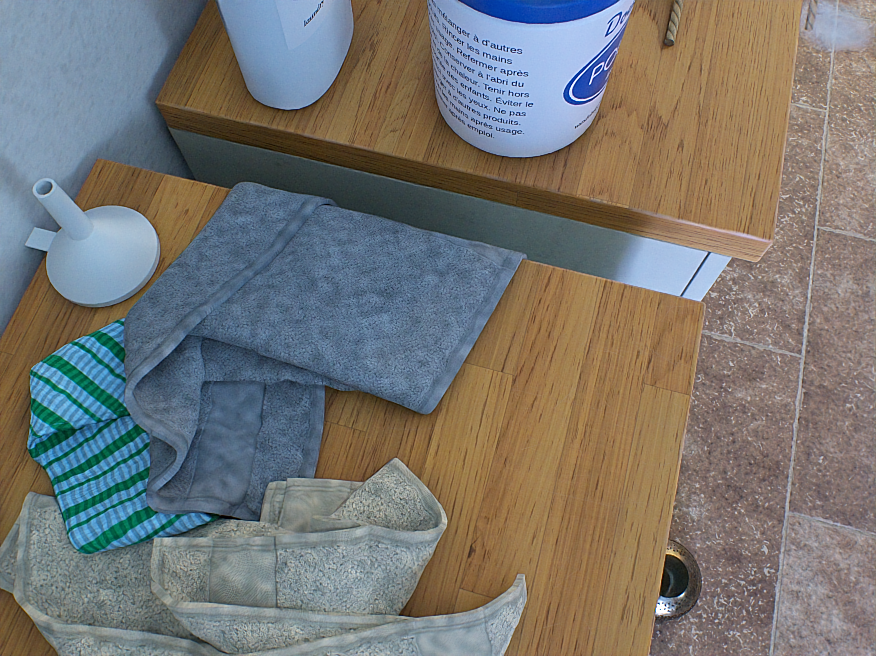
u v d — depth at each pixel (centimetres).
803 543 132.8
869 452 138.9
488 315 51.8
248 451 47.6
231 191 55.9
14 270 54.5
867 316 149.4
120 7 58.8
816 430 140.7
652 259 64.9
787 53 64.9
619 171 60.5
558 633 44.6
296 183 70.0
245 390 49.9
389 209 69.6
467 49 51.4
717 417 142.0
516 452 48.8
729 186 59.8
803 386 144.0
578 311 52.6
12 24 48.4
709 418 141.9
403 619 42.8
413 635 42.1
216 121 64.2
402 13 67.4
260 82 60.3
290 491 46.4
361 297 51.1
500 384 50.6
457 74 54.7
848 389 143.6
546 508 47.4
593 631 44.6
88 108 58.1
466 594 45.5
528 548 46.5
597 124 62.3
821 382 144.3
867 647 126.1
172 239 55.3
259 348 48.4
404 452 48.9
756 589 130.0
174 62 68.4
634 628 44.6
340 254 52.5
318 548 41.5
